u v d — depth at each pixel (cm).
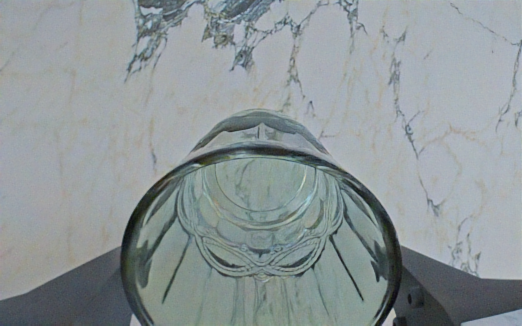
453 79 36.7
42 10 30.1
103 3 31.9
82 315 6.7
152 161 27.7
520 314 7.8
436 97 35.5
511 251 31.1
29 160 25.0
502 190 33.2
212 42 32.9
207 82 31.3
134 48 31.0
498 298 8.7
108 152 27.1
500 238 31.4
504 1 42.5
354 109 33.3
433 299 9.0
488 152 34.4
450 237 30.6
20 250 22.5
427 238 30.1
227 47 33.0
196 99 30.6
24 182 24.3
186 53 31.9
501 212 32.4
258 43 33.8
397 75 35.6
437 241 30.2
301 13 36.0
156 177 27.3
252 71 32.6
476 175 33.3
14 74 27.2
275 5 35.7
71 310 6.7
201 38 32.8
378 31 37.0
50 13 30.2
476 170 33.5
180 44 32.1
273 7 35.6
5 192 23.7
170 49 31.7
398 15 38.3
